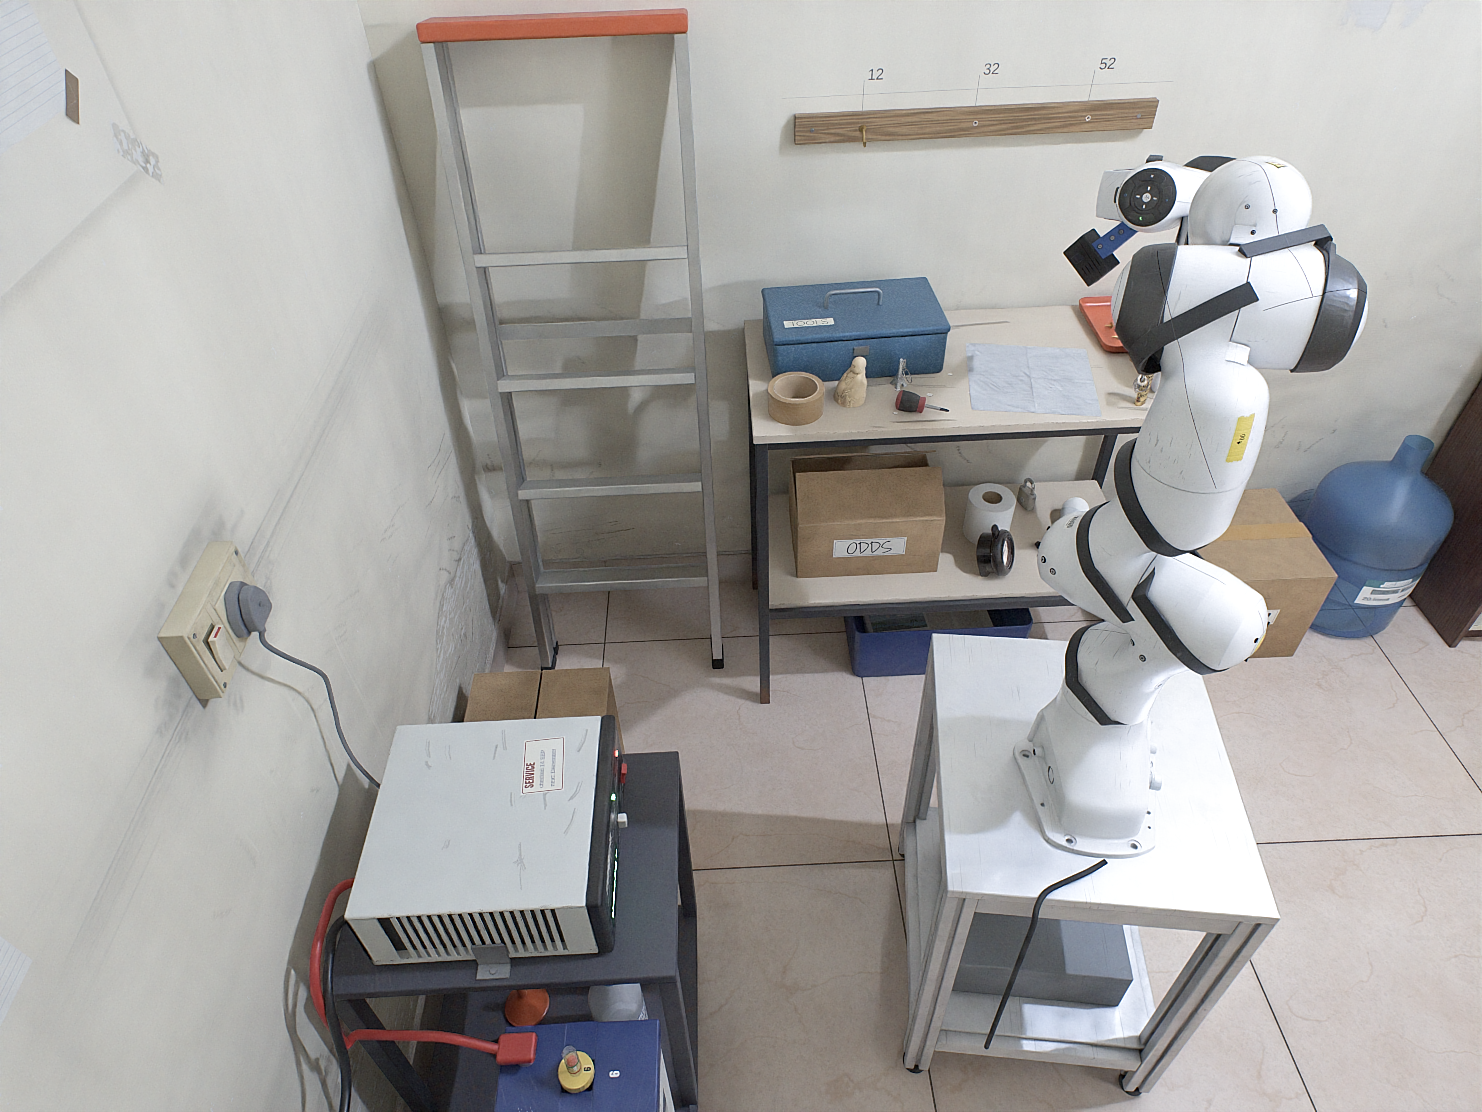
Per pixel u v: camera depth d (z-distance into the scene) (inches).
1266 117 68.57
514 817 47.58
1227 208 36.41
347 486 56.00
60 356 32.36
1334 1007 66.29
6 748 29.22
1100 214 54.20
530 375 74.29
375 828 47.35
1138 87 66.81
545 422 83.92
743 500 90.87
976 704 55.27
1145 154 69.99
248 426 44.75
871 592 79.12
